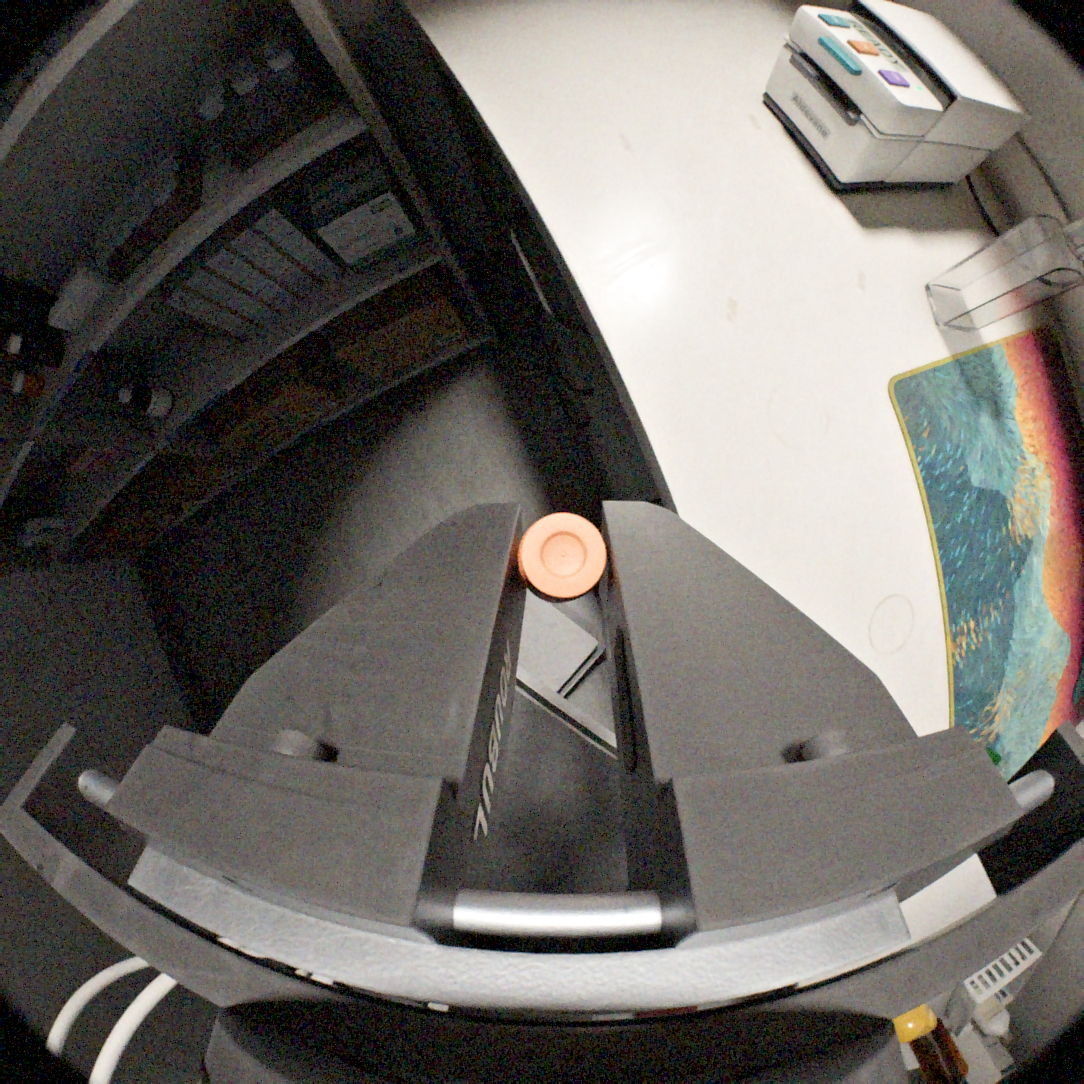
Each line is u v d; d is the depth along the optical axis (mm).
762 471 258
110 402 605
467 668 51
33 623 716
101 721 863
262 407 894
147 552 1281
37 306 296
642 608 60
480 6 229
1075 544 227
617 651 65
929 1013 240
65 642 825
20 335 291
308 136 315
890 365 242
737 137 233
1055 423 221
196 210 331
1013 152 146
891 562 254
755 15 205
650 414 261
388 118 445
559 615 886
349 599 64
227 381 700
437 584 67
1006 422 230
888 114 133
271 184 341
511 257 836
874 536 254
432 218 546
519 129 247
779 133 228
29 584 732
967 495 241
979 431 235
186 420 720
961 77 87
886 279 234
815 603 261
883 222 228
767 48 213
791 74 174
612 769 289
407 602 63
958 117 113
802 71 160
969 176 192
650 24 221
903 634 257
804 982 293
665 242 249
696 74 227
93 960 365
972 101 93
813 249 239
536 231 404
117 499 933
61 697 742
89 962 348
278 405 923
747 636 54
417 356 1056
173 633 1331
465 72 242
